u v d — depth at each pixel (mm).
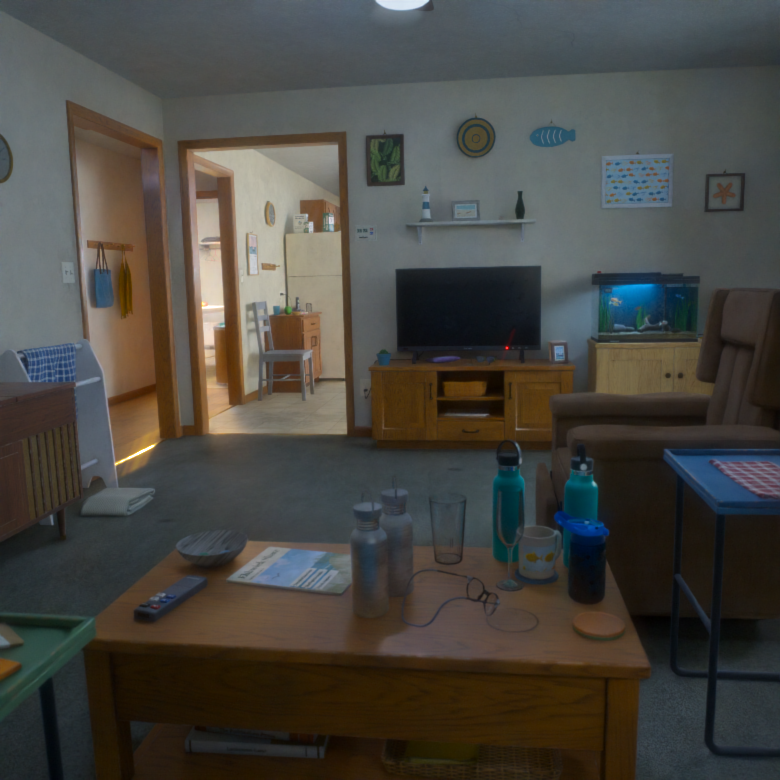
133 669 1359
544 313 4944
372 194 4975
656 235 4773
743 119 4596
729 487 1636
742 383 2420
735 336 2458
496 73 4644
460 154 4859
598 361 4495
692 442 2103
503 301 4784
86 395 3930
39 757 1685
